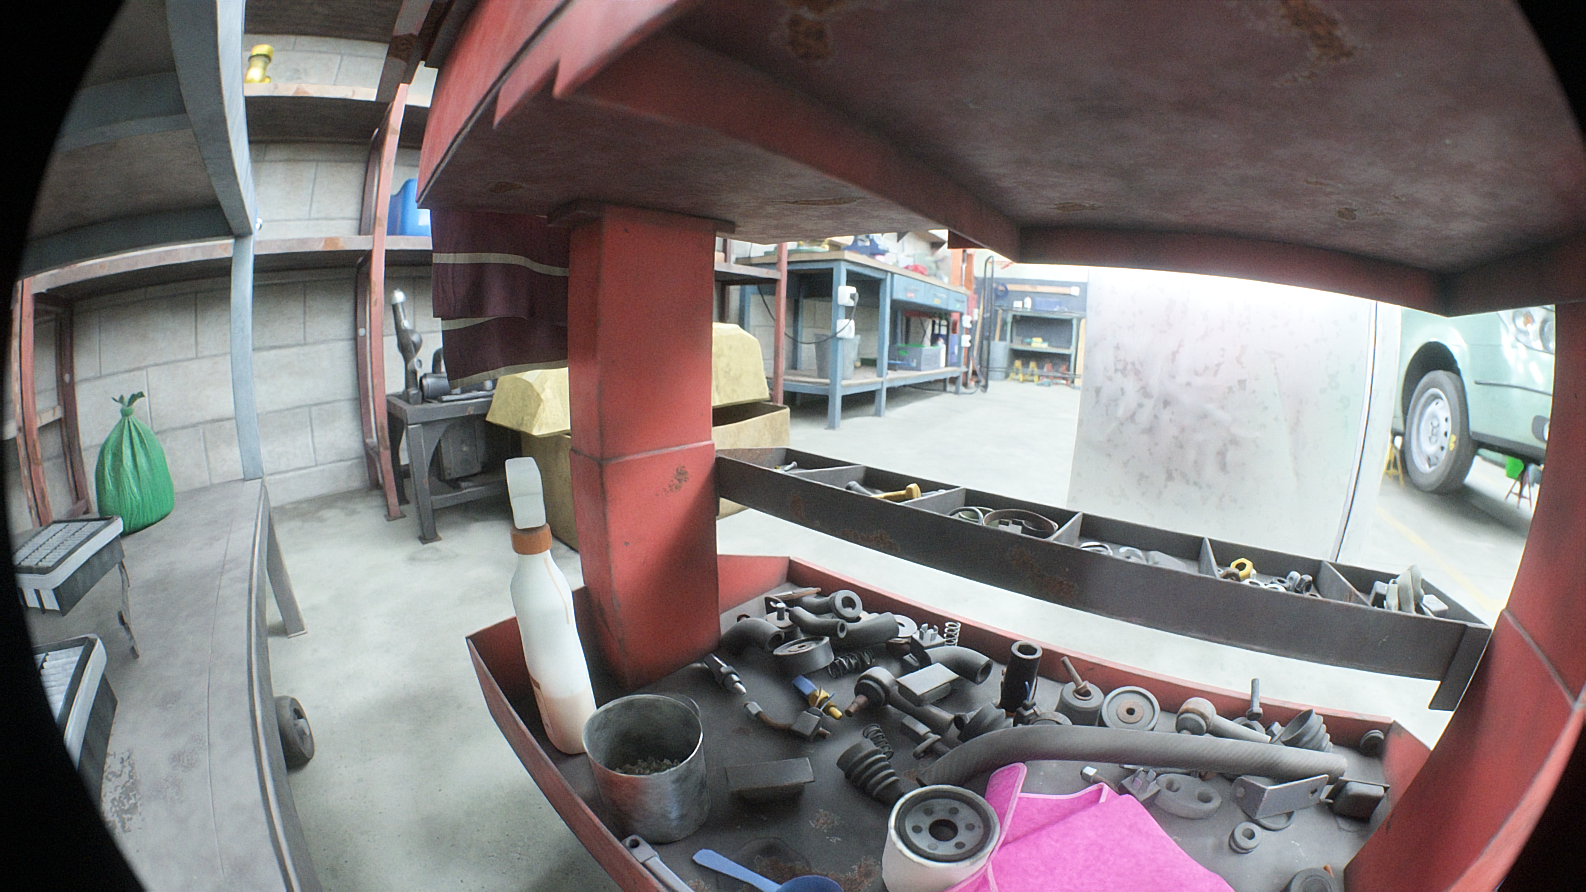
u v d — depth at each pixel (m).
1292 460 0.629
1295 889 0.132
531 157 0.245
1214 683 0.599
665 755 0.357
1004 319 6.007
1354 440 0.536
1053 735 0.322
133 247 0.207
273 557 0.506
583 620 0.466
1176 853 0.215
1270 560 0.310
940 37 0.137
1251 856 0.200
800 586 0.709
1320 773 0.221
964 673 0.470
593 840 0.236
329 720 0.402
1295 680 0.544
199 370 0.716
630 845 0.272
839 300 2.426
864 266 2.618
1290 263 0.275
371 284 0.962
